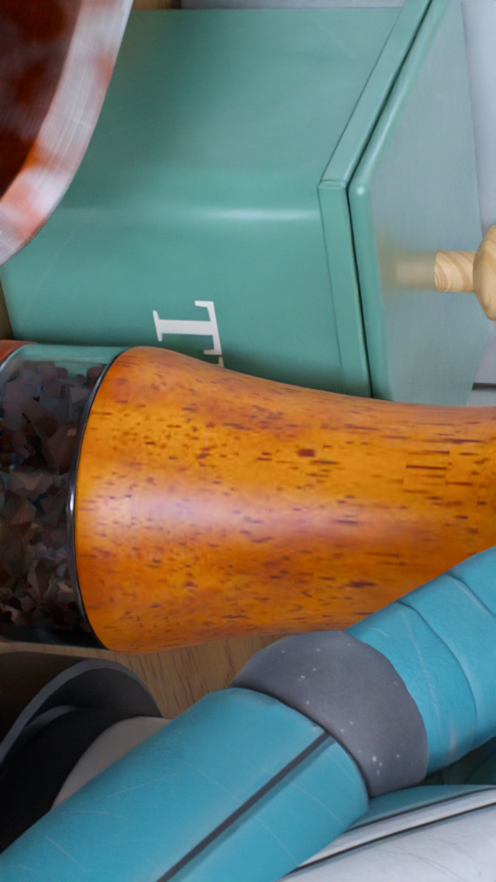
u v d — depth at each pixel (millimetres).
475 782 214
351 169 412
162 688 578
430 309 469
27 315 452
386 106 433
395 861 184
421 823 191
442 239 478
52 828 187
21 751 431
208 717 197
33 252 441
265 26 483
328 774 193
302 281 427
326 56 464
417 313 455
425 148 455
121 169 433
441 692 205
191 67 469
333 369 439
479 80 546
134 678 487
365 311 423
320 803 190
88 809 187
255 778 188
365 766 198
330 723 198
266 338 438
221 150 433
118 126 449
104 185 432
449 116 480
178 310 440
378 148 418
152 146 439
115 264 437
